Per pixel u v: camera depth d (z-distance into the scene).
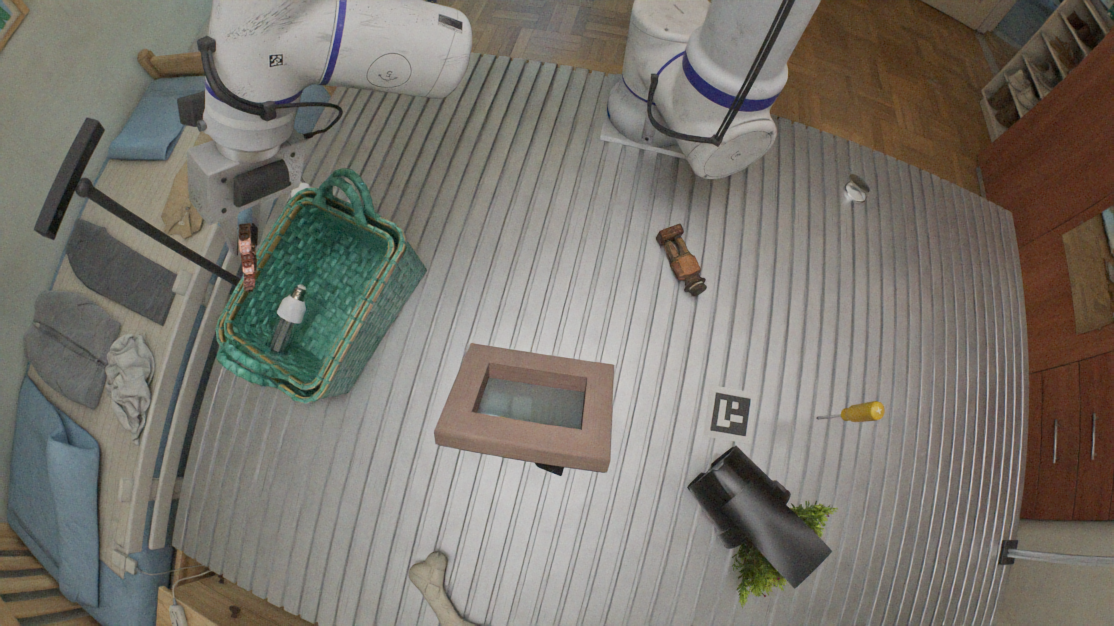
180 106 0.388
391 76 0.385
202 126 0.333
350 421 0.780
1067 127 1.091
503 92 0.982
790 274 0.867
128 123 1.234
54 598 0.713
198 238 1.085
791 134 0.956
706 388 0.796
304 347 0.815
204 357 1.004
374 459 0.773
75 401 0.938
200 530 0.718
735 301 0.845
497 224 0.887
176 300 1.033
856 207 0.903
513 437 0.629
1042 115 1.241
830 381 0.796
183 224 1.100
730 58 0.529
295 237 0.760
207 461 0.750
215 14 0.269
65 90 0.948
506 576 0.706
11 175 0.819
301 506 0.738
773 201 0.903
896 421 0.770
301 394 0.664
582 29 1.992
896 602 0.663
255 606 0.988
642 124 0.874
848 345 0.815
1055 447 1.023
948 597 0.659
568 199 0.901
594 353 0.815
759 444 0.766
